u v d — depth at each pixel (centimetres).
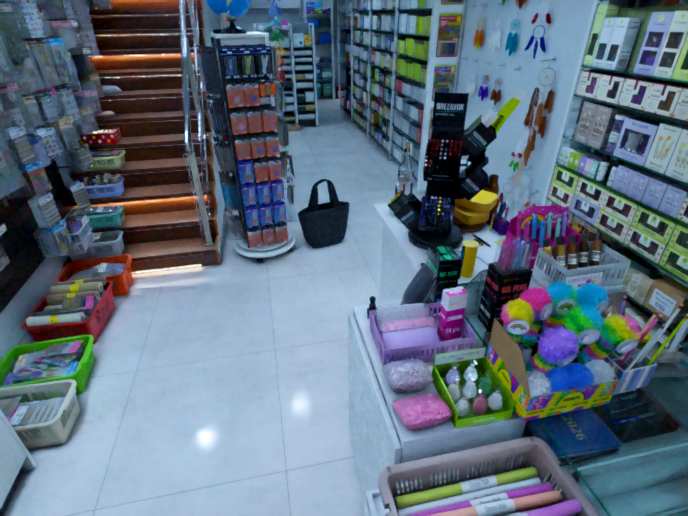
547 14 273.5
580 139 249.1
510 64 325.0
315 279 319.0
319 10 877.9
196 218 339.0
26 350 234.5
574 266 134.2
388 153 574.4
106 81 385.2
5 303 236.2
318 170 538.6
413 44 450.1
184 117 296.2
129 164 357.4
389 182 498.6
